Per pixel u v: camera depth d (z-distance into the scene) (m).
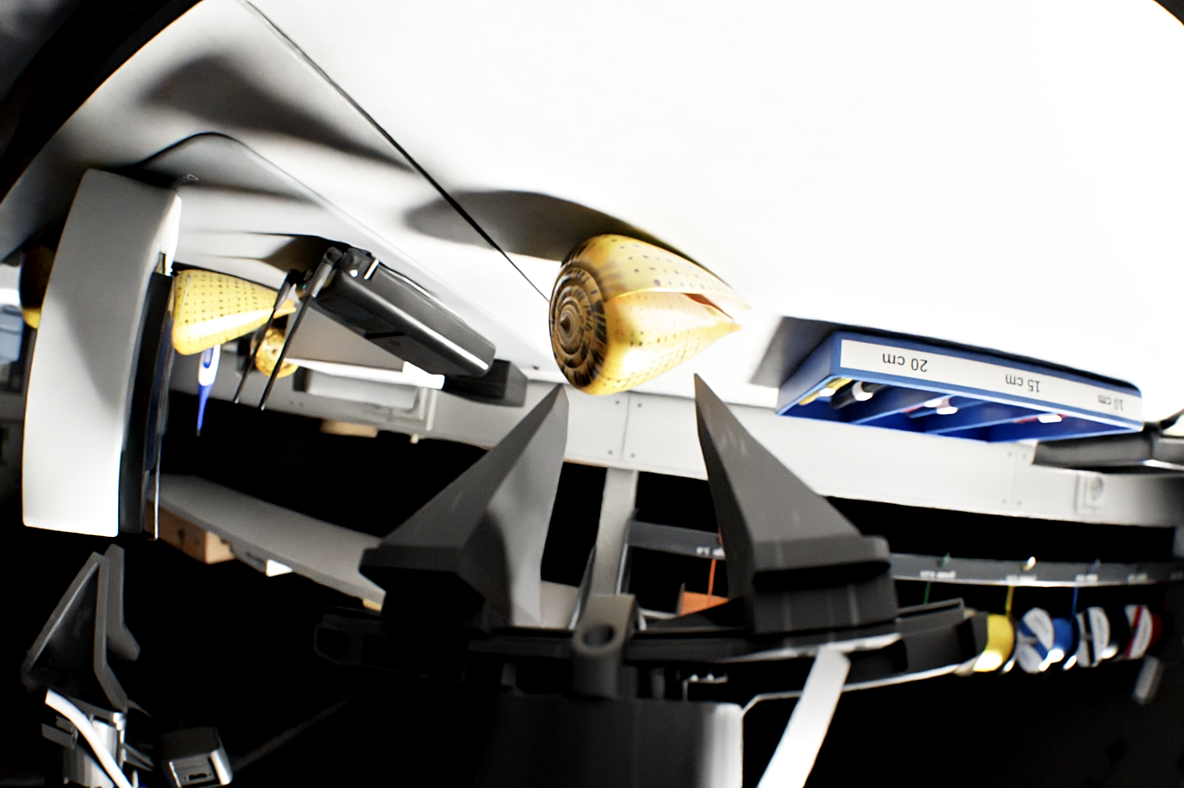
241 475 4.656
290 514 0.916
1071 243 0.089
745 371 0.388
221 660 3.691
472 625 0.105
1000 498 0.506
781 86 0.079
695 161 0.114
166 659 3.263
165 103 0.084
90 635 0.144
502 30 0.074
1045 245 0.096
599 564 0.653
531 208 0.157
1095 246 0.083
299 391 0.501
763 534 0.087
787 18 0.060
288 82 0.087
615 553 0.649
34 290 0.182
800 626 0.079
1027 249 0.103
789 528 0.087
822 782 2.424
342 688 3.999
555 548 5.728
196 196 0.143
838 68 0.069
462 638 0.111
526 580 0.133
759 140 0.099
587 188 0.138
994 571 0.474
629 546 0.639
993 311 0.154
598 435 0.639
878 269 0.152
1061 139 0.057
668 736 0.072
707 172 0.119
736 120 0.094
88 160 0.101
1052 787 1.588
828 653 0.079
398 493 6.262
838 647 0.079
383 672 0.111
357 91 0.094
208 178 0.130
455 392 0.505
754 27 0.065
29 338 1.997
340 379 0.516
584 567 5.632
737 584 0.113
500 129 0.111
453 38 0.077
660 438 0.621
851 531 0.083
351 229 0.182
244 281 0.263
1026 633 0.510
